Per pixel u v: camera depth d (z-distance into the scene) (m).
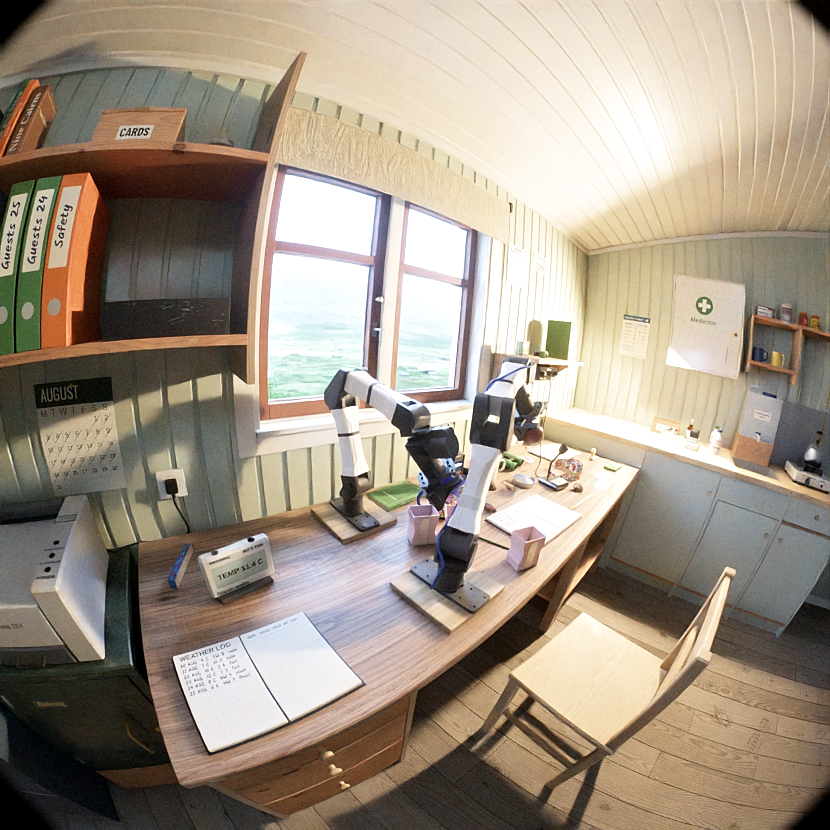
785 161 0.433
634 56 0.381
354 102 0.721
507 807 0.446
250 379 0.579
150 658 0.336
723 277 1.368
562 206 1.489
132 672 0.298
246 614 0.528
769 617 0.820
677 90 0.441
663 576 1.411
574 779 0.506
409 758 0.661
